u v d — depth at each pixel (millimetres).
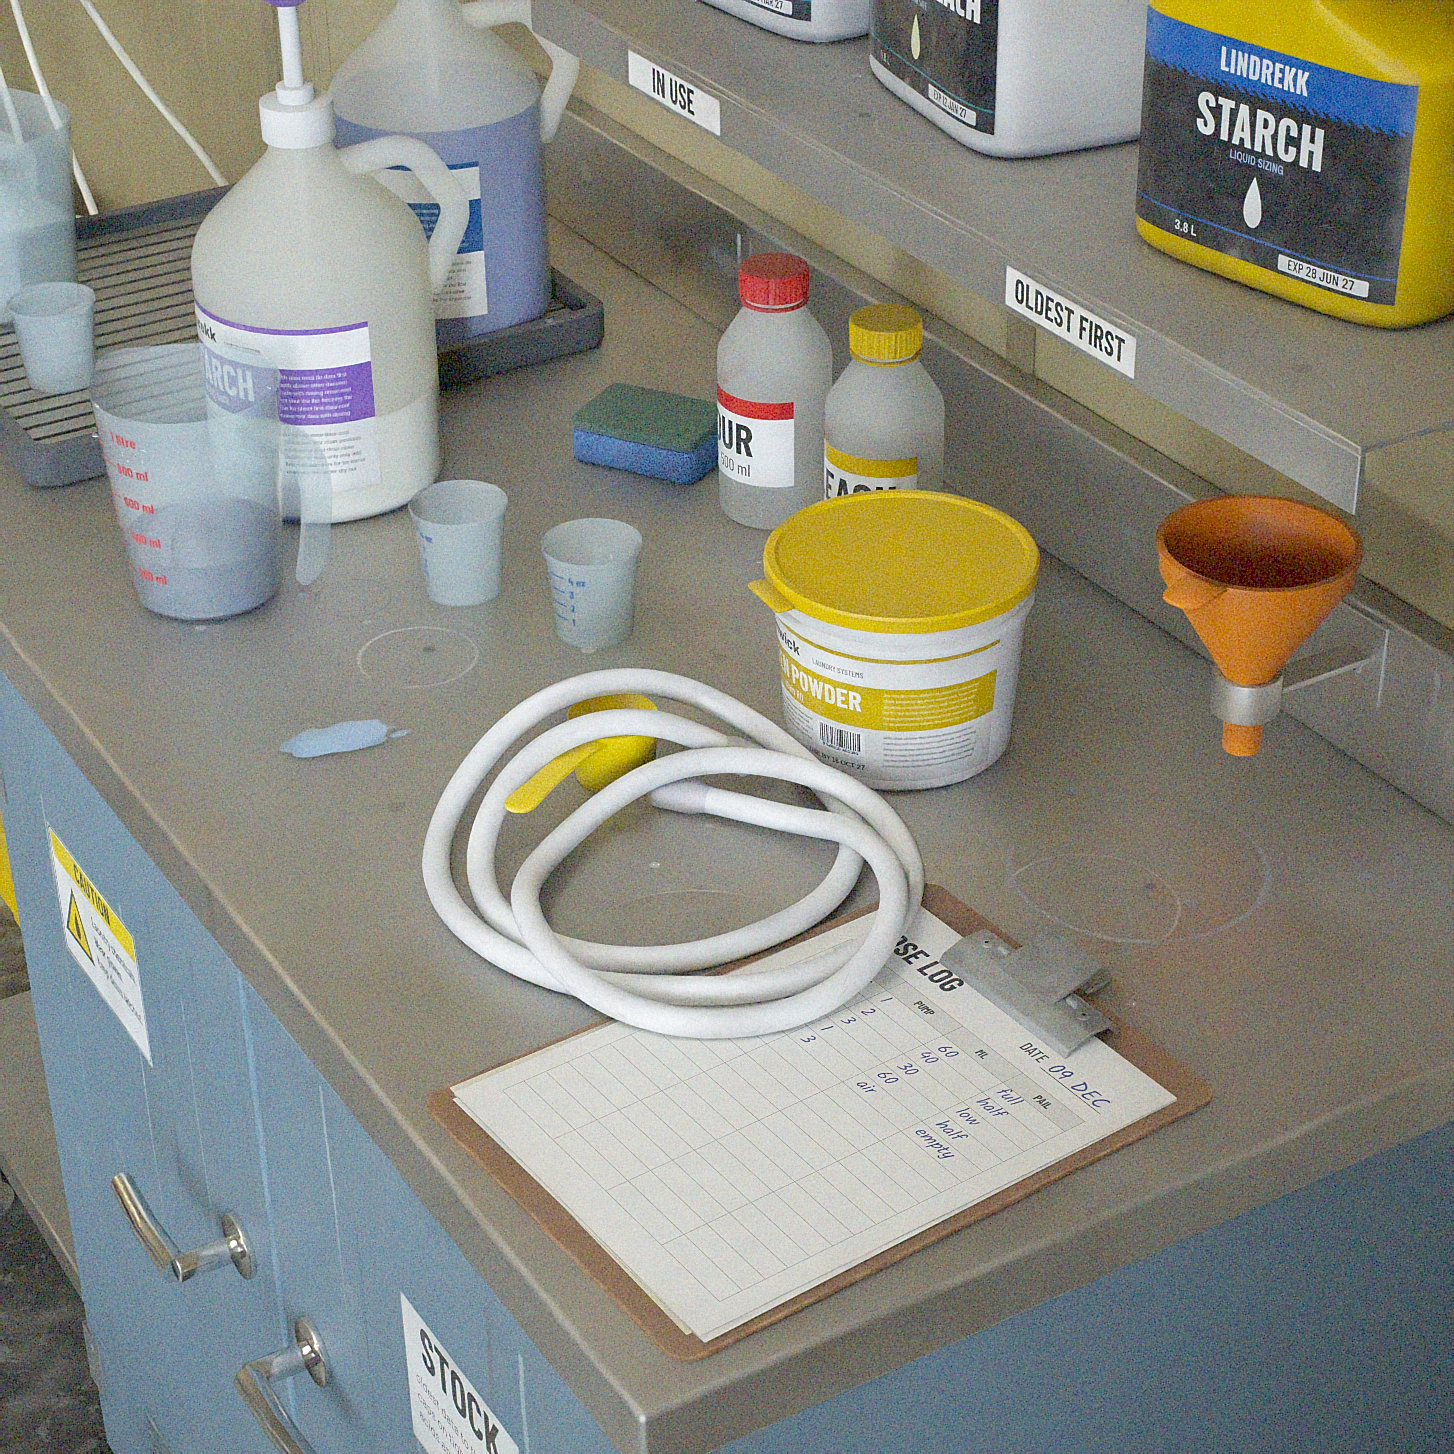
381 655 1843
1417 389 1299
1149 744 1744
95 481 2047
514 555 1949
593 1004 1513
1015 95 1509
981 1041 1502
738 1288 1352
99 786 1779
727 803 1670
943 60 1539
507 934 1578
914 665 1650
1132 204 1480
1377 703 1688
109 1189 2085
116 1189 1850
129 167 3390
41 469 2027
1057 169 1521
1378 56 1288
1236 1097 1470
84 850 1871
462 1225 1425
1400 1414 1620
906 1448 1405
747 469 1950
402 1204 1511
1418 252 1325
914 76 1575
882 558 1691
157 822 1693
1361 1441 1611
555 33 1781
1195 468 1815
